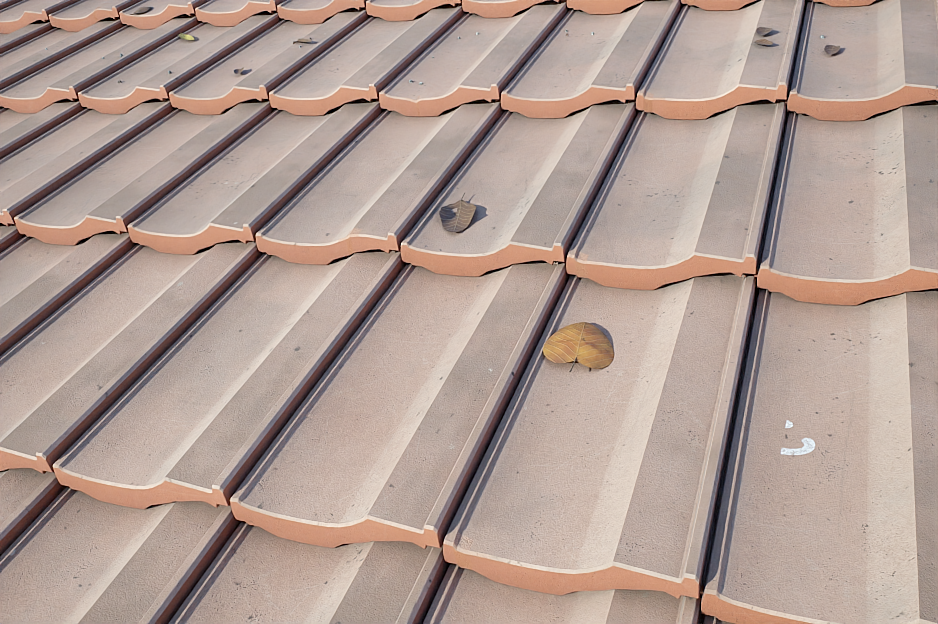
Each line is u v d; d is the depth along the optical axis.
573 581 0.661
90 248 1.169
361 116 1.334
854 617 0.594
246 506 0.755
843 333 0.842
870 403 0.755
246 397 0.855
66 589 0.751
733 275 0.918
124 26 1.911
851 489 0.685
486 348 0.870
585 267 0.953
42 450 0.827
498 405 0.796
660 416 0.754
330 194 1.174
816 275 0.873
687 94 1.212
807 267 0.886
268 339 0.962
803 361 0.816
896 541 0.627
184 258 1.148
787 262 0.894
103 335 1.019
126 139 1.421
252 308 1.023
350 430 0.824
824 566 0.632
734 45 1.329
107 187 1.298
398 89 1.373
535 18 1.531
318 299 0.983
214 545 0.750
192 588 0.727
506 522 0.705
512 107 1.293
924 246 0.856
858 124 1.132
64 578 0.762
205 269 1.080
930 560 0.601
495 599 0.683
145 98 1.519
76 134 1.504
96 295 1.094
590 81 1.264
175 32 1.788
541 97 1.276
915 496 0.646
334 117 1.353
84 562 0.774
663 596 0.646
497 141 1.235
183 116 1.498
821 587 0.618
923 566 0.597
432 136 1.259
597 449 0.758
